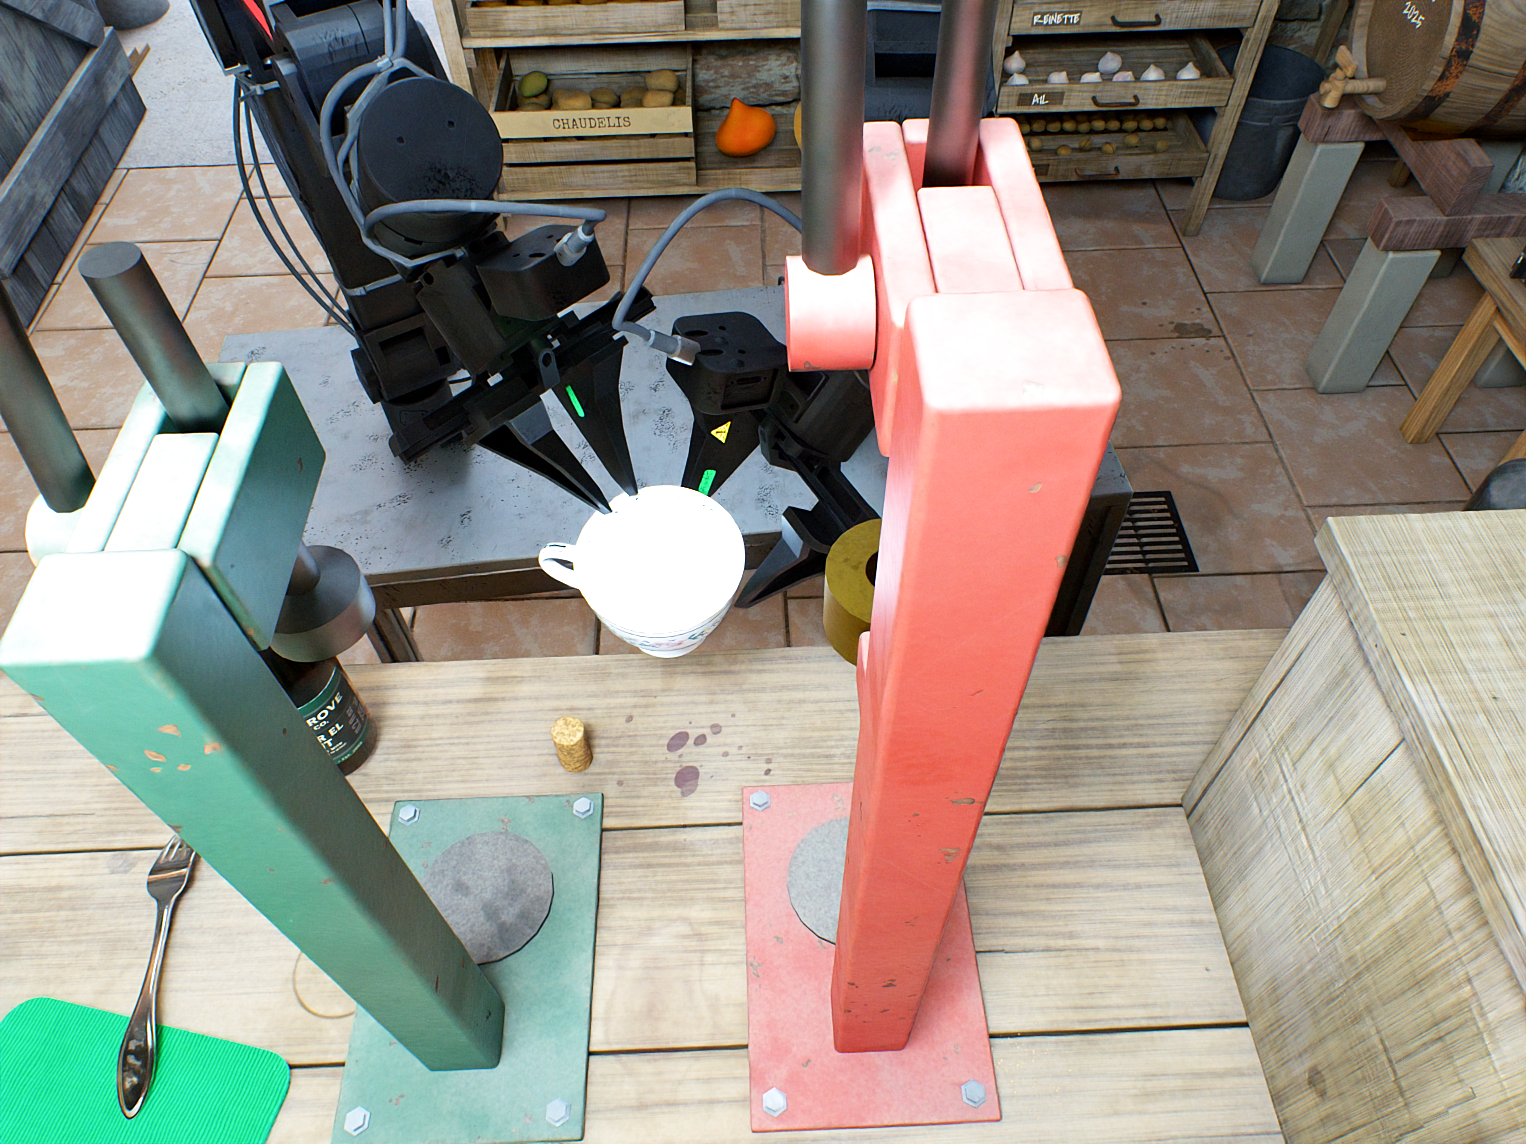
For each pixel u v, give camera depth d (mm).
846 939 522
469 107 480
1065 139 2562
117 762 338
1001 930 713
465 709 824
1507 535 529
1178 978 692
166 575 310
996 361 237
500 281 487
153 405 368
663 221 2667
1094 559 991
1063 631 1093
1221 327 2394
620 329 464
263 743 360
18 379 324
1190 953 701
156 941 703
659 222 2664
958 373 235
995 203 292
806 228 285
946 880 442
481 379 557
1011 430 237
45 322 2459
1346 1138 562
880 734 347
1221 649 847
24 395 327
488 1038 633
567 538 898
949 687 322
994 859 743
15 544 2048
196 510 338
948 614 292
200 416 361
